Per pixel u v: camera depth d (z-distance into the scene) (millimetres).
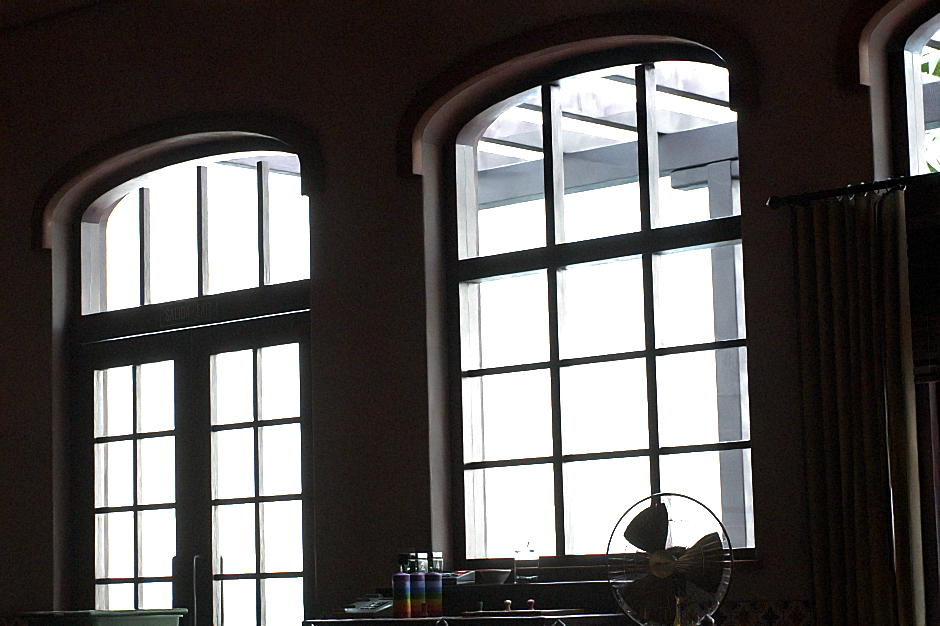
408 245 8208
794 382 7021
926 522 6861
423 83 8216
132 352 9381
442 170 8269
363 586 8238
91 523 9484
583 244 7788
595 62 7942
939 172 6612
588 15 7657
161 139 9140
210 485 8988
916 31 6951
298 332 8704
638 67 7705
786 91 7122
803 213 6924
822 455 6839
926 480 6872
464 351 8159
